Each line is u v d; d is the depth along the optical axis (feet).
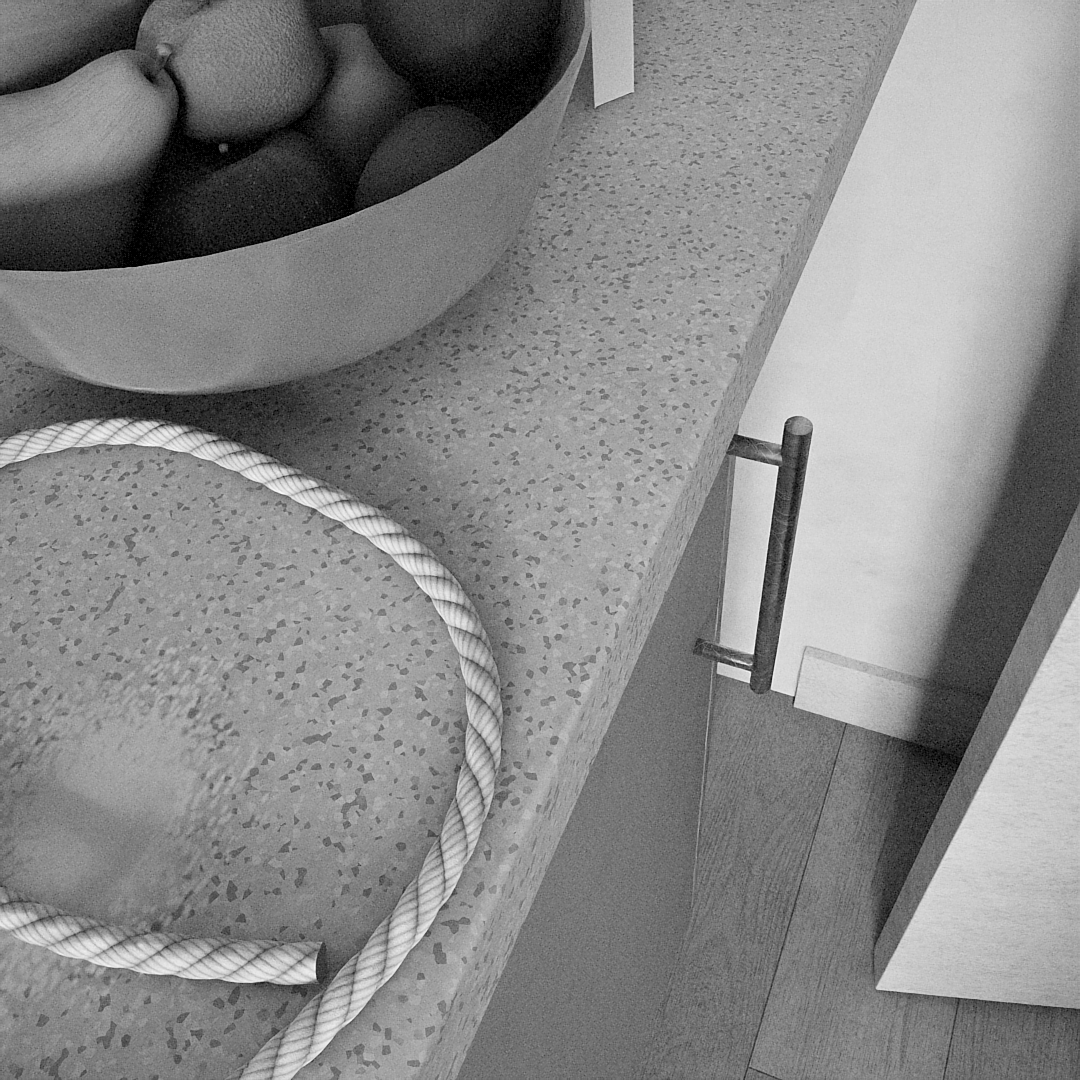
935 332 2.847
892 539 3.480
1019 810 2.524
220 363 1.026
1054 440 2.947
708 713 2.416
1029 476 3.072
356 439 1.186
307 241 0.897
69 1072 0.782
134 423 1.185
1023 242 2.564
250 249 0.886
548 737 0.933
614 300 1.307
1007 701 2.291
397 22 1.127
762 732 4.263
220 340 0.989
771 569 1.689
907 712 4.050
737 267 1.331
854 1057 3.476
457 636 0.975
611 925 1.899
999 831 2.616
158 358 1.009
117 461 1.193
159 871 0.877
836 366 3.060
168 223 1.085
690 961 3.717
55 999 0.817
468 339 1.281
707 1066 3.495
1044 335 2.724
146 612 1.054
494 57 1.141
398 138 1.124
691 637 1.892
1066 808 2.488
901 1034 3.509
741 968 3.688
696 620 1.894
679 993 3.651
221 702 0.980
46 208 1.029
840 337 2.981
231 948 0.802
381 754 0.934
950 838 2.705
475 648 0.959
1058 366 2.773
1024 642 2.198
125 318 0.941
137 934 0.817
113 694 0.995
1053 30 2.195
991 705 2.413
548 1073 1.700
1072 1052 3.429
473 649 0.959
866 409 3.131
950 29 2.275
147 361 1.014
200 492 1.153
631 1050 2.760
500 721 0.923
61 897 0.868
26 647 1.037
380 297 1.021
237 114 1.111
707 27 1.743
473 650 0.958
